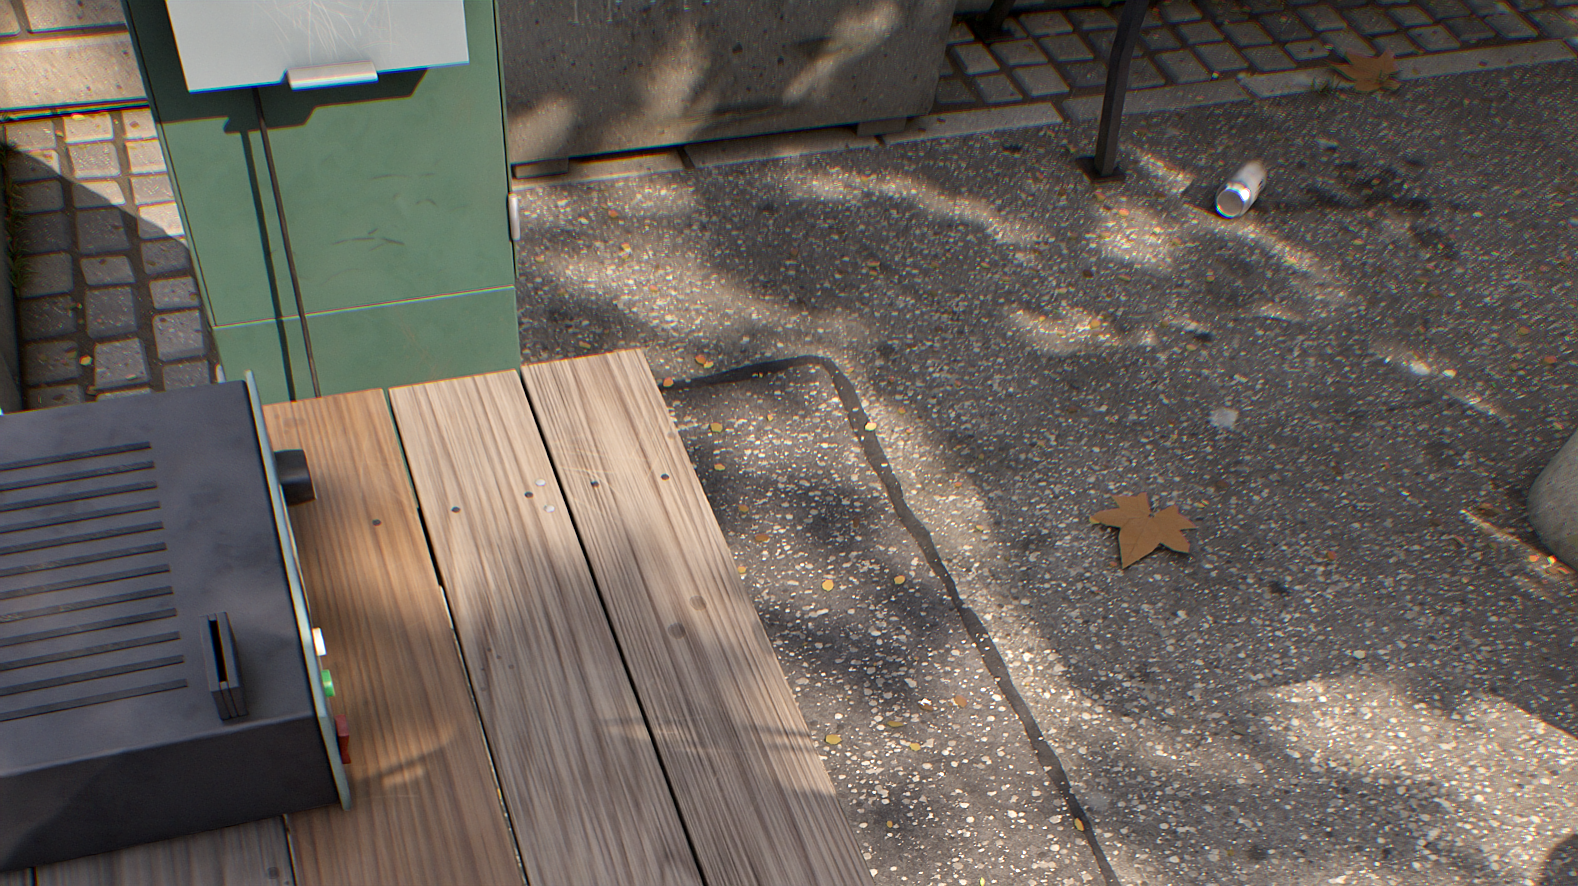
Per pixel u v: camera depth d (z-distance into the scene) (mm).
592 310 2509
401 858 951
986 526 2268
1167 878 1919
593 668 1051
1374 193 2850
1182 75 3058
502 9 2432
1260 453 2401
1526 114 3048
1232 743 2053
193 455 1006
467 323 1737
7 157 2661
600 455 1176
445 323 1728
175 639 913
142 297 2472
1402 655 2166
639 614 1082
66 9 2616
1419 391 2515
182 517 972
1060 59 3075
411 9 1376
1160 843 1949
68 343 2384
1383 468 2398
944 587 2190
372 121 1517
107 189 2625
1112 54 2696
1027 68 3039
